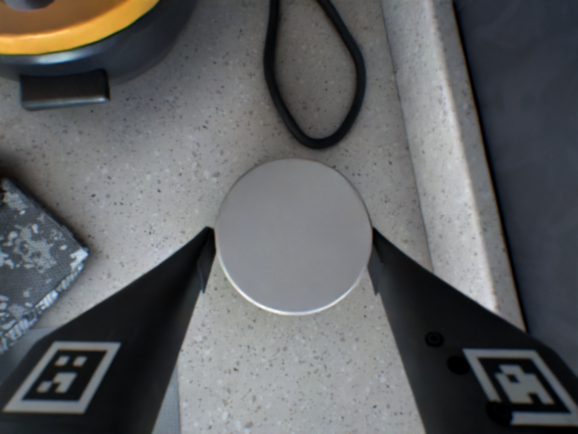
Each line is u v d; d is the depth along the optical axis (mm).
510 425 66
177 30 185
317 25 232
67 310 194
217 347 199
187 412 193
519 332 87
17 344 188
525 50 150
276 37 228
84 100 167
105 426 68
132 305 97
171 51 219
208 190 210
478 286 175
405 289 104
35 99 164
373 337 209
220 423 194
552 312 155
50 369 78
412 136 219
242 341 201
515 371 76
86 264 198
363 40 234
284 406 199
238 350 200
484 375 75
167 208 207
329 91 227
